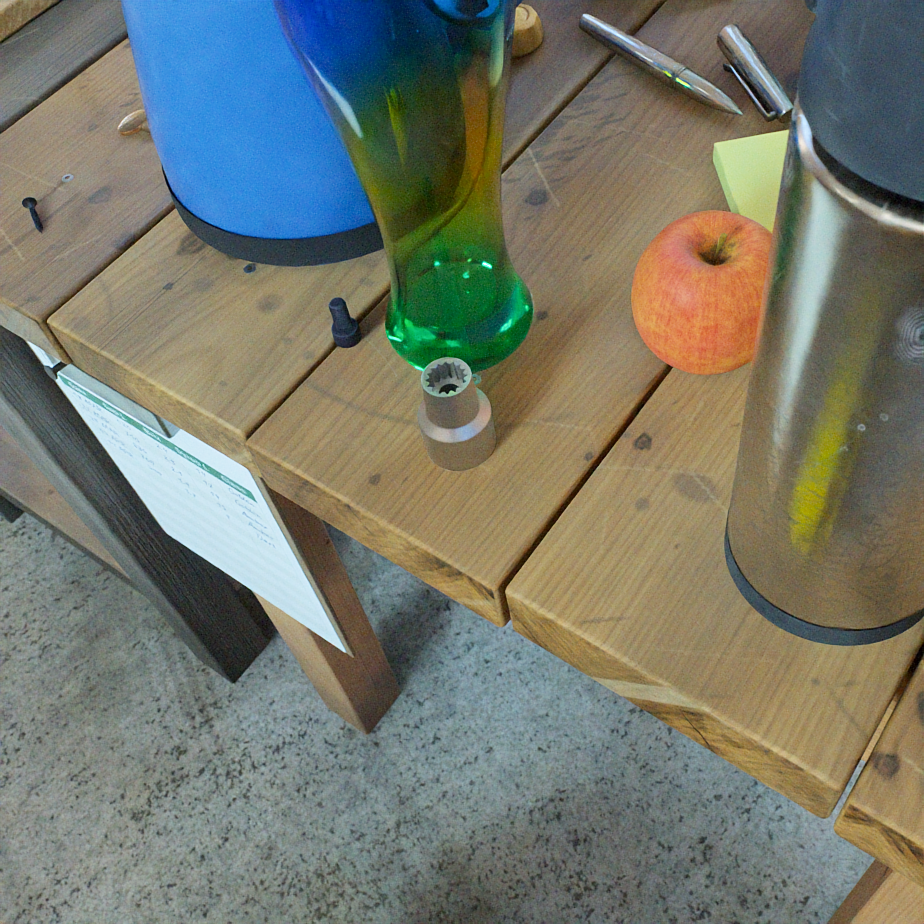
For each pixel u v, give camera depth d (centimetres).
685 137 52.3
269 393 46.2
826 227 22.7
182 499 79.3
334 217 47.8
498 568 39.8
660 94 54.5
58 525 118.6
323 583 91.9
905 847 33.2
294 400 45.8
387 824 109.8
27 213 55.3
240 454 47.1
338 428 44.6
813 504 30.0
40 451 83.3
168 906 108.0
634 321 45.9
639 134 52.9
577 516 40.6
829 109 21.0
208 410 46.1
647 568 39.0
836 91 20.7
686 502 40.4
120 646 125.9
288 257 49.4
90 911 108.7
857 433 26.6
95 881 110.4
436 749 113.7
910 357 23.7
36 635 128.2
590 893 103.6
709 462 41.3
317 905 106.2
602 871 104.6
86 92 60.9
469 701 116.4
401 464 43.1
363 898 106.0
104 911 108.5
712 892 102.3
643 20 58.6
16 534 137.3
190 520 83.2
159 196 54.8
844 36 19.9
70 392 75.6
